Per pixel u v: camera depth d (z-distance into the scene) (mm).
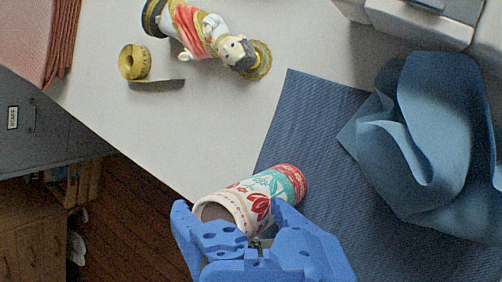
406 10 155
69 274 1937
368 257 261
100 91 389
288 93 269
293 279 116
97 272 1847
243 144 301
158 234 1480
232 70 267
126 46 332
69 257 1860
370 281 263
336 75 249
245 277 115
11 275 1301
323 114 259
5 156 901
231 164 311
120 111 375
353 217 262
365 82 240
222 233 133
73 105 424
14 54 425
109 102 383
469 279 221
